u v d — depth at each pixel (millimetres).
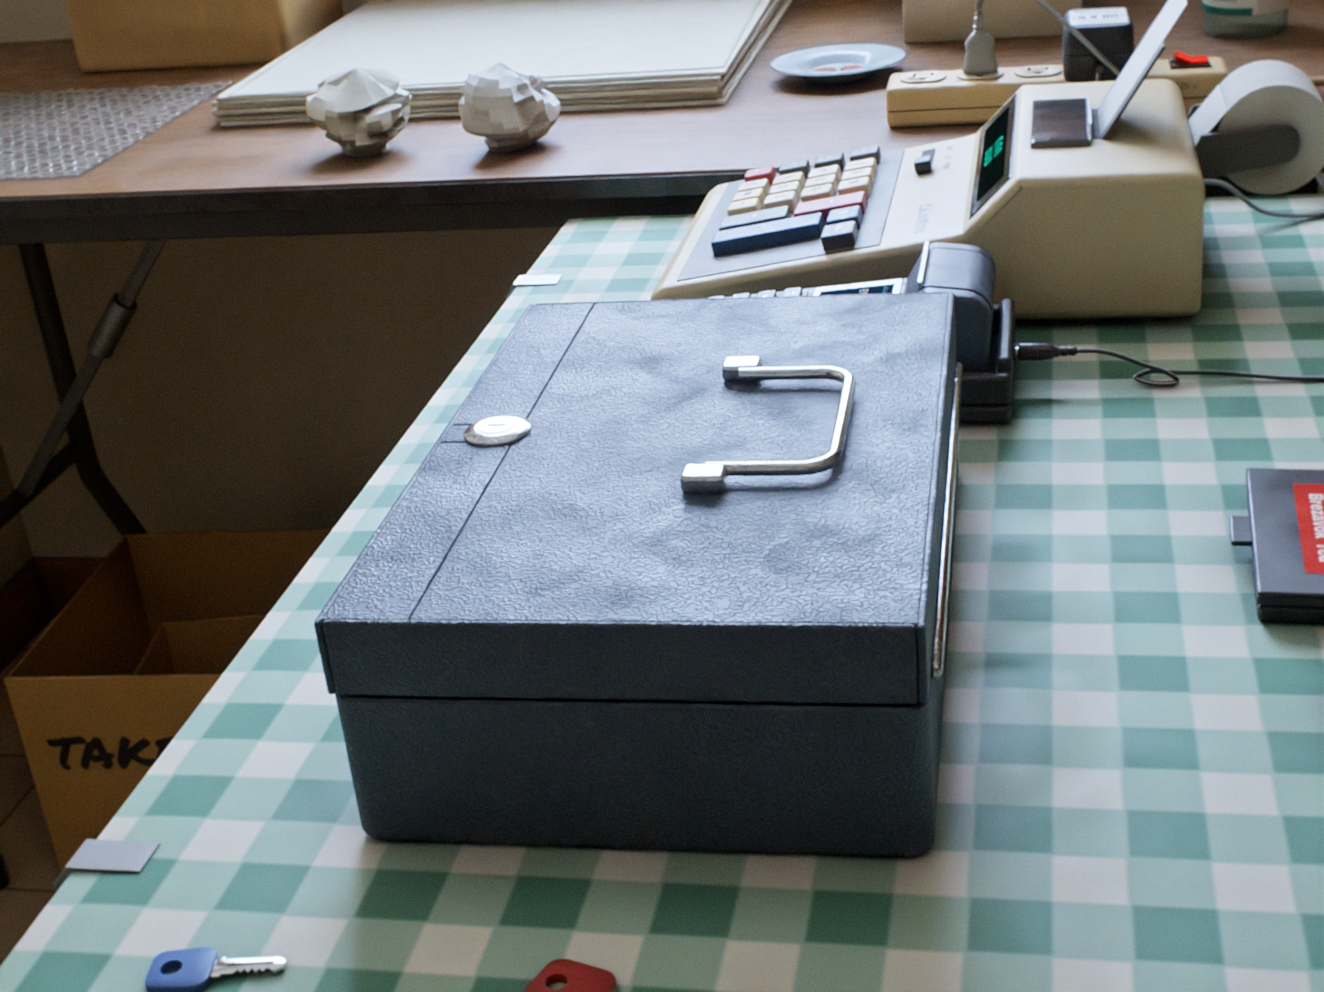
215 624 1947
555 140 1366
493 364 785
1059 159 990
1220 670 677
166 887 617
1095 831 597
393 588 606
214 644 1958
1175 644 696
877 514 621
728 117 1380
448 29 1670
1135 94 1099
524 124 1333
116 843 641
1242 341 961
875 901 575
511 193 1287
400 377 2090
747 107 1402
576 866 606
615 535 626
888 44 1555
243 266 2064
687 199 1327
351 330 2075
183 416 2171
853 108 1369
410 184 1300
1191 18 1536
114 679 1701
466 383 1012
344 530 857
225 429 2168
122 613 1963
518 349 798
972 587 751
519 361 785
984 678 687
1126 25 1225
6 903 1794
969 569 765
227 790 666
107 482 2015
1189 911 557
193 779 675
